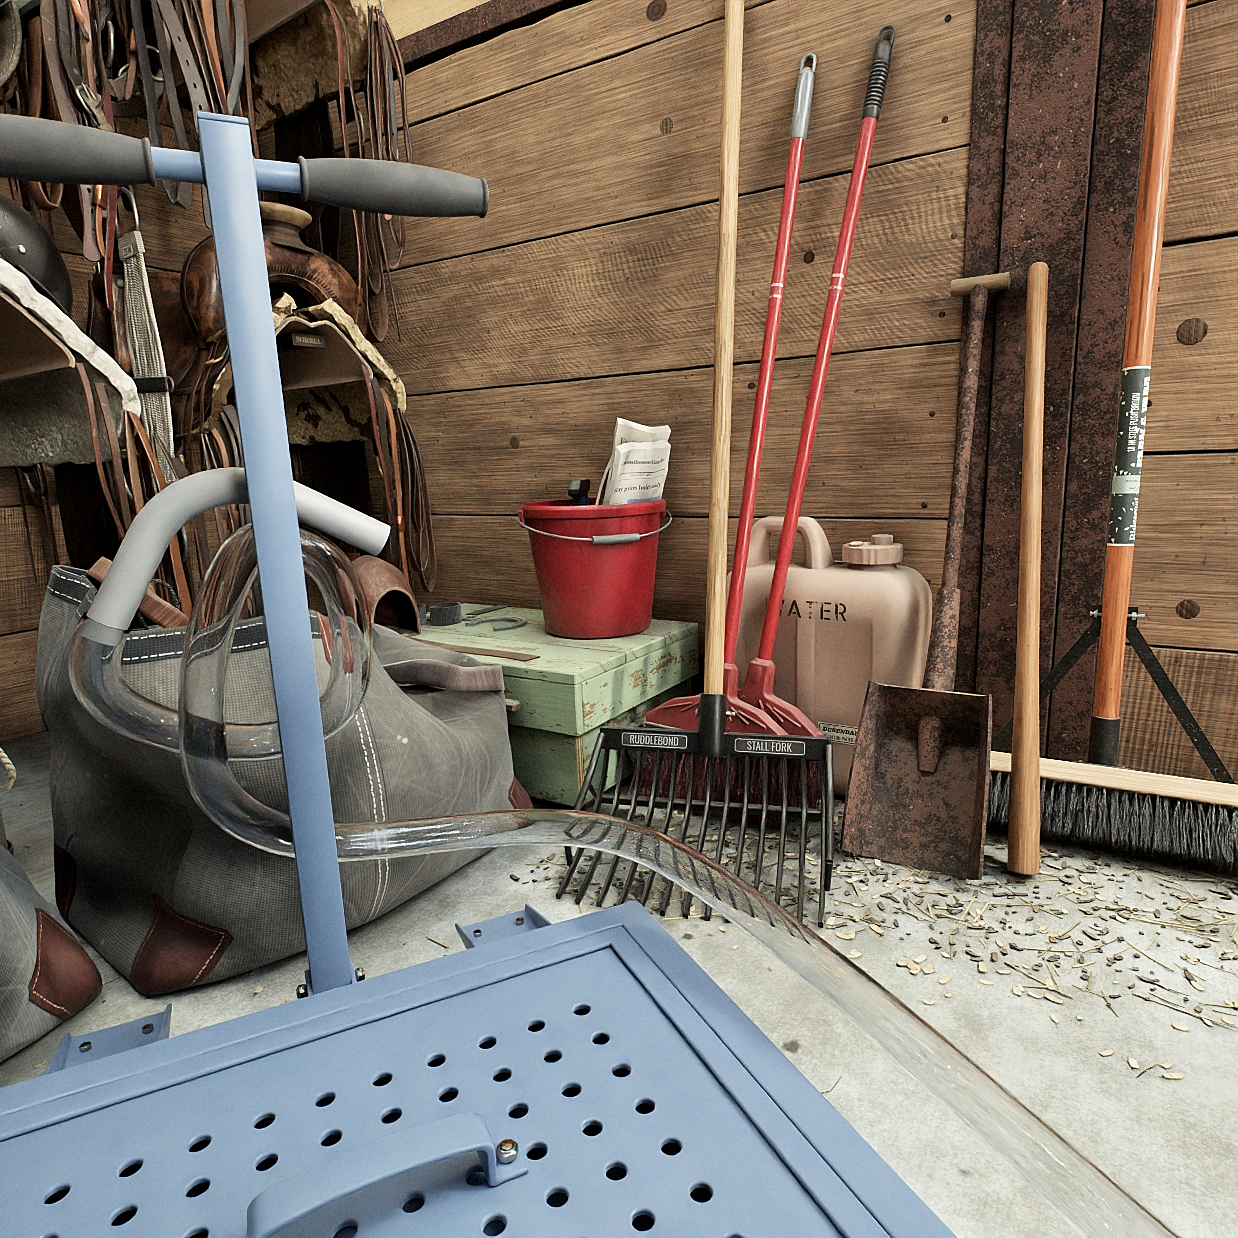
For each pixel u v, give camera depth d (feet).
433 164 5.828
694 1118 1.674
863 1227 1.415
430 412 6.300
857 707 4.359
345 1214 1.494
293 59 5.792
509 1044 1.904
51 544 5.616
